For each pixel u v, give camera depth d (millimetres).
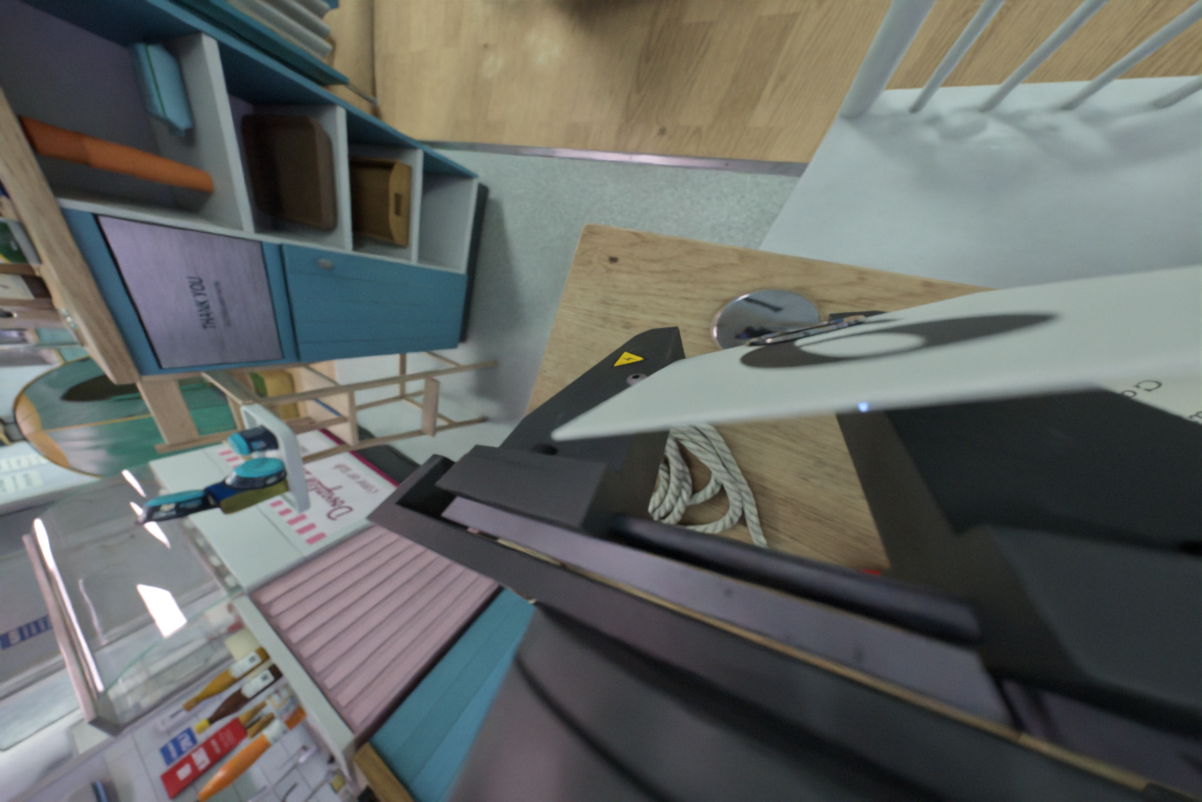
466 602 1286
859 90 305
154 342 623
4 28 552
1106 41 485
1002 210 311
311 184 766
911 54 577
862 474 58
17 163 426
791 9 630
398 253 1003
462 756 915
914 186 333
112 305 560
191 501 665
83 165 673
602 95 841
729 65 701
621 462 54
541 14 850
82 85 630
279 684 1779
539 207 1034
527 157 999
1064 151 284
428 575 1354
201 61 525
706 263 204
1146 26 466
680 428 239
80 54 613
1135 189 273
